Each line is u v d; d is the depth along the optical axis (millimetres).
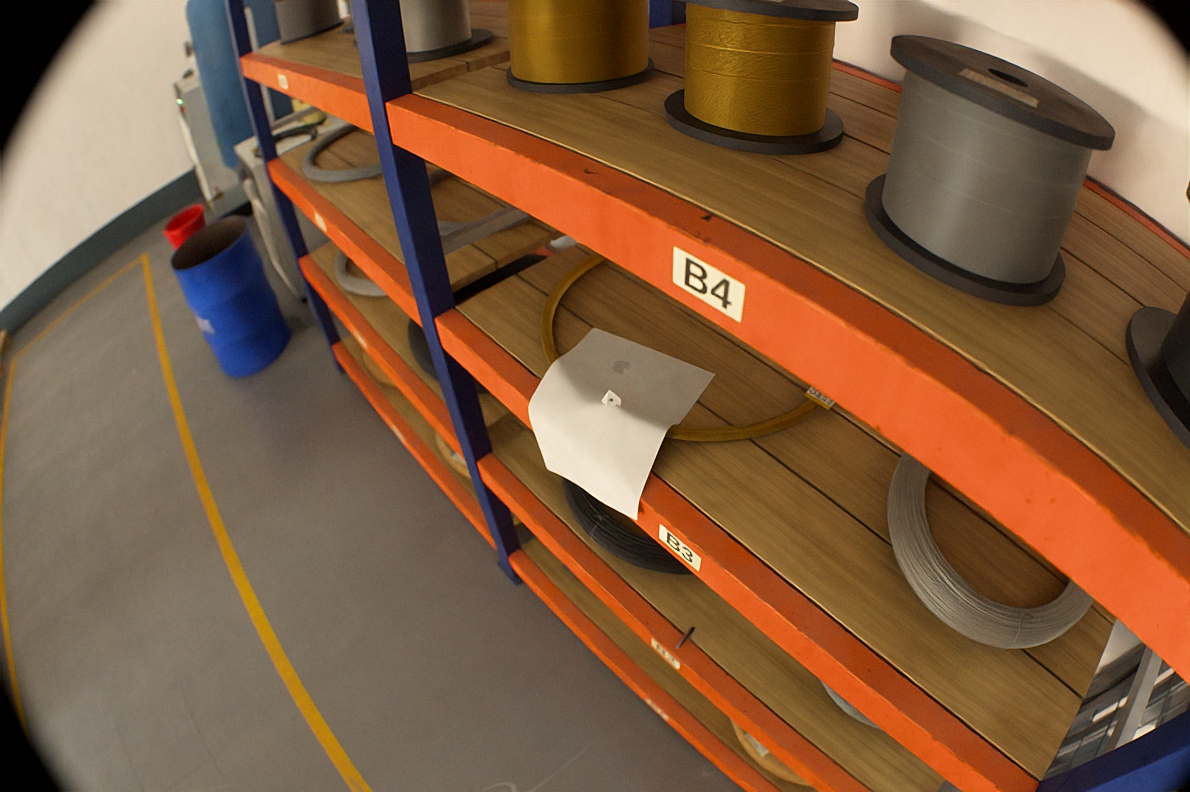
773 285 418
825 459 813
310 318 2577
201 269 1912
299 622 1625
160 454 2055
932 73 328
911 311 395
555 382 894
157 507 1880
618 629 1499
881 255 440
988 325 387
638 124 605
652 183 512
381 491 1951
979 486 361
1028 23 562
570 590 1574
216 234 2171
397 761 1367
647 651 1458
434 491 1952
